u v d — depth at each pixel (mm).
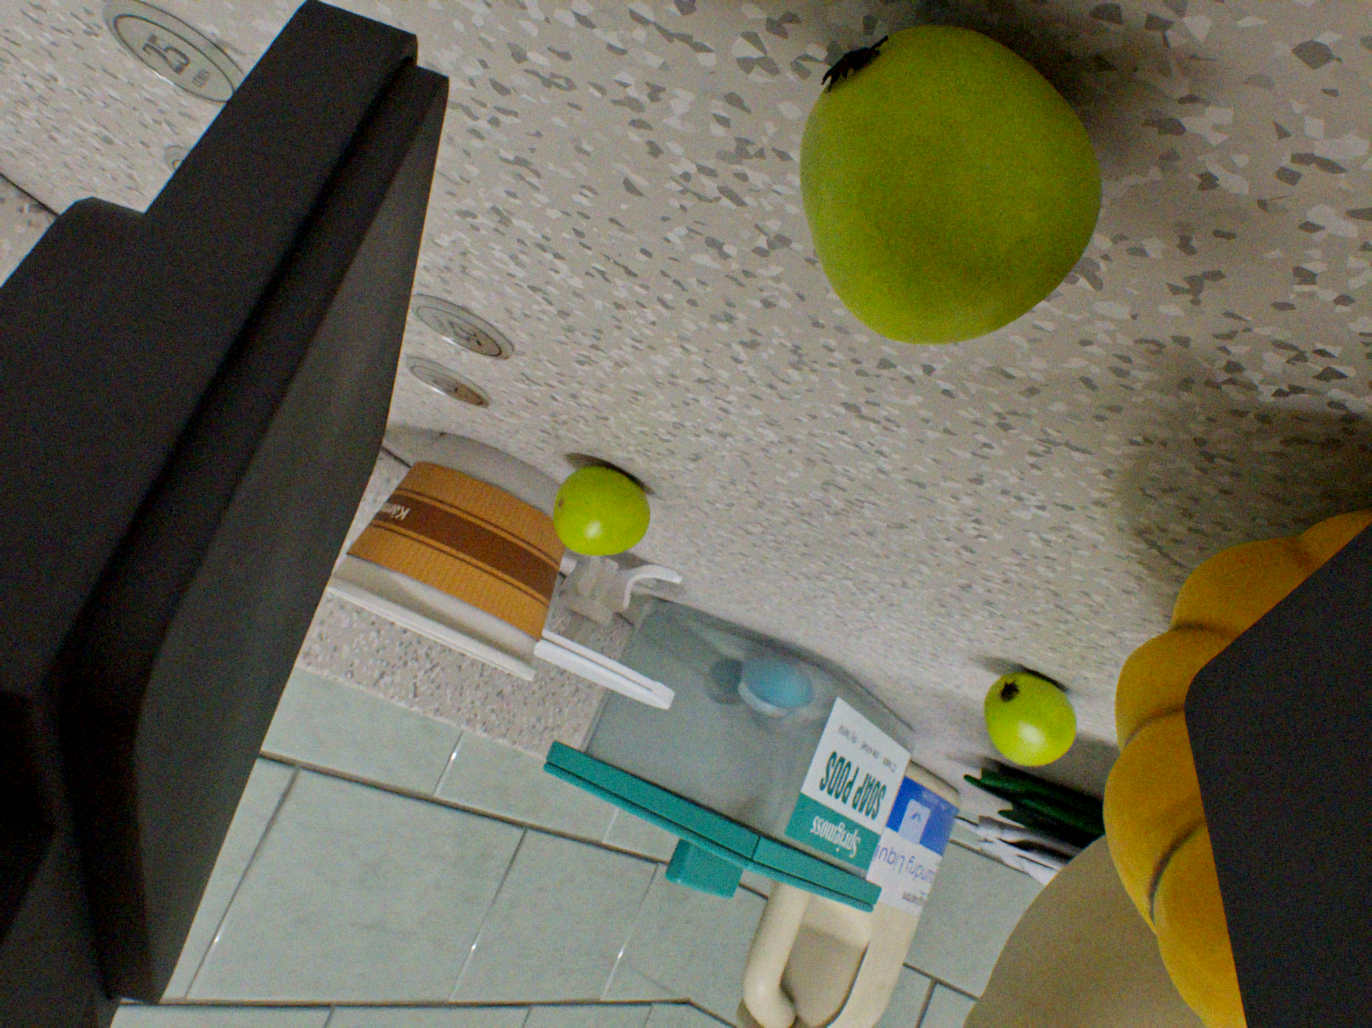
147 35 175
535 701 602
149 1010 445
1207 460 162
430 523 353
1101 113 105
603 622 444
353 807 520
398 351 70
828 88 97
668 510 343
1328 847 69
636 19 122
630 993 852
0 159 289
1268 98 95
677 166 148
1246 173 104
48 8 185
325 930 526
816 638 446
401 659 499
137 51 183
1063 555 227
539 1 127
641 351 220
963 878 925
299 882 502
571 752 504
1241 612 129
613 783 489
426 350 288
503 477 362
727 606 466
